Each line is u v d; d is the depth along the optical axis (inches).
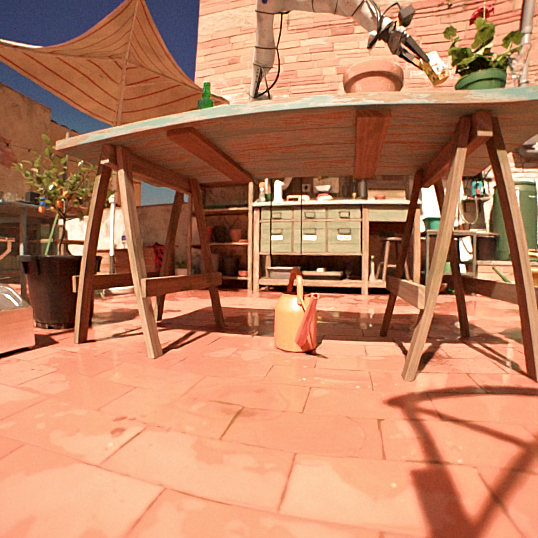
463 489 14.62
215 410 24.98
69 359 34.96
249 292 120.71
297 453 18.98
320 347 44.96
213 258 137.68
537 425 20.42
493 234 104.78
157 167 48.28
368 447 19.35
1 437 18.23
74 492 14.05
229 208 130.85
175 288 44.08
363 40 128.90
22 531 12.04
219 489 15.25
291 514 13.53
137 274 38.03
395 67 32.67
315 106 29.67
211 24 146.37
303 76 136.32
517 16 113.32
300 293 42.10
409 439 19.91
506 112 27.09
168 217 155.48
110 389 27.59
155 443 19.36
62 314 49.63
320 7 38.14
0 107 146.73
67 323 50.53
